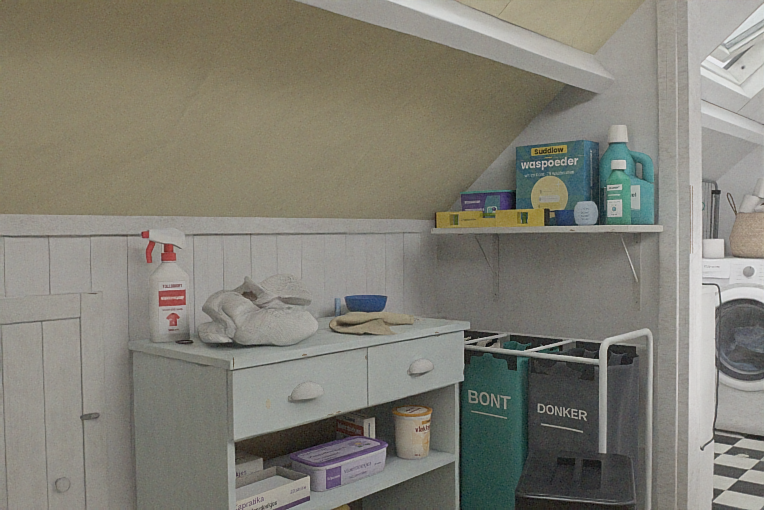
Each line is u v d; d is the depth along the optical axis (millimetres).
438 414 2044
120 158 1540
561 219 2053
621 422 1978
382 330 1812
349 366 1668
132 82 1387
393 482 1817
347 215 2236
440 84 1908
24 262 1542
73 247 1622
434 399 2052
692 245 2018
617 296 2149
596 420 1878
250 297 1614
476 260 2488
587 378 1889
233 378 1428
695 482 2065
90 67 1309
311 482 1721
